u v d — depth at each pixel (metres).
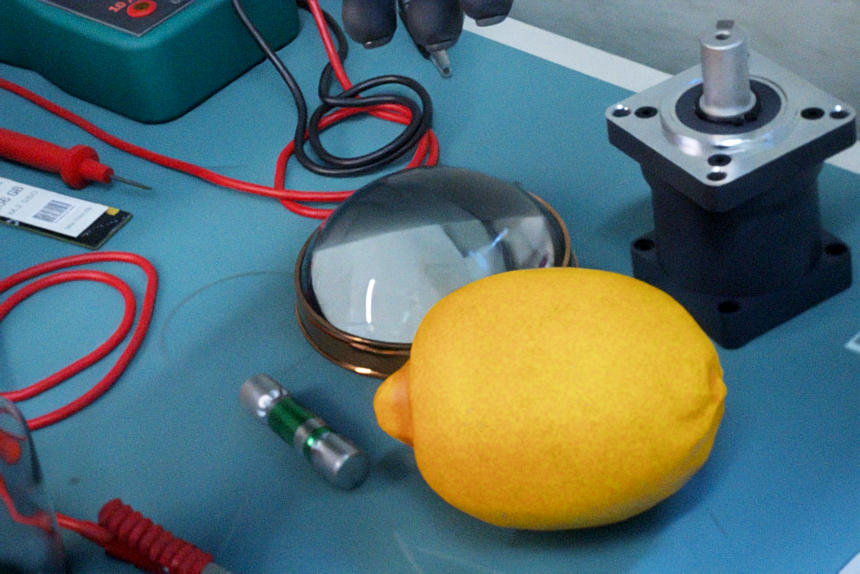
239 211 0.788
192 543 0.646
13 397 0.713
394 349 0.689
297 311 0.729
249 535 0.645
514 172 0.782
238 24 0.856
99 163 0.810
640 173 0.770
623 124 0.680
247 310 0.738
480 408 0.590
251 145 0.824
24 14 0.874
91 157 0.814
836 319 0.687
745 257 0.673
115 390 0.713
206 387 0.707
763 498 0.626
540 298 0.602
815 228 0.684
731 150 0.659
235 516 0.653
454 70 0.847
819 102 0.673
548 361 0.588
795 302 0.688
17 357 0.736
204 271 0.761
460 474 0.597
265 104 0.847
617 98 0.813
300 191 0.781
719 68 0.660
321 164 0.806
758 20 0.970
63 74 0.868
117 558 0.642
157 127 0.845
